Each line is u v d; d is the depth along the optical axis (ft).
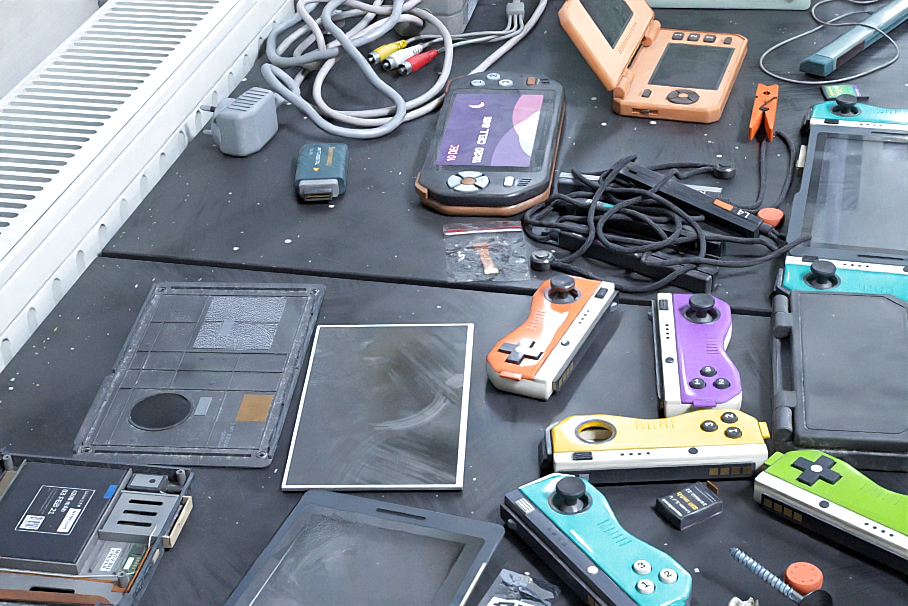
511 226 3.358
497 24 4.261
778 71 3.938
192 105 3.796
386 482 2.642
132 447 2.767
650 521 2.551
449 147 3.551
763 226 3.236
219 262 3.294
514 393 2.855
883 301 2.933
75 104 3.580
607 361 2.928
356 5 4.057
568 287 3.003
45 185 3.260
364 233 3.360
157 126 3.614
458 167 3.471
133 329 3.065
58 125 3.491
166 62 3.747
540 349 2.885
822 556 2.464
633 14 3.984
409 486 2.630
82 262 3.328
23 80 3.699
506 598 2.417
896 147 3.481
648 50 3.993
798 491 2.522
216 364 2.968
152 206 3.501
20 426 2.841
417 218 3.404
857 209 3.263
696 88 3.800
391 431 2.761
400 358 2.951
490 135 3.591
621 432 2.669
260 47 4.219
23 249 3.064
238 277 3.234
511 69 4.017
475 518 2.576
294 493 2.649
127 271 3.273
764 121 3.665
